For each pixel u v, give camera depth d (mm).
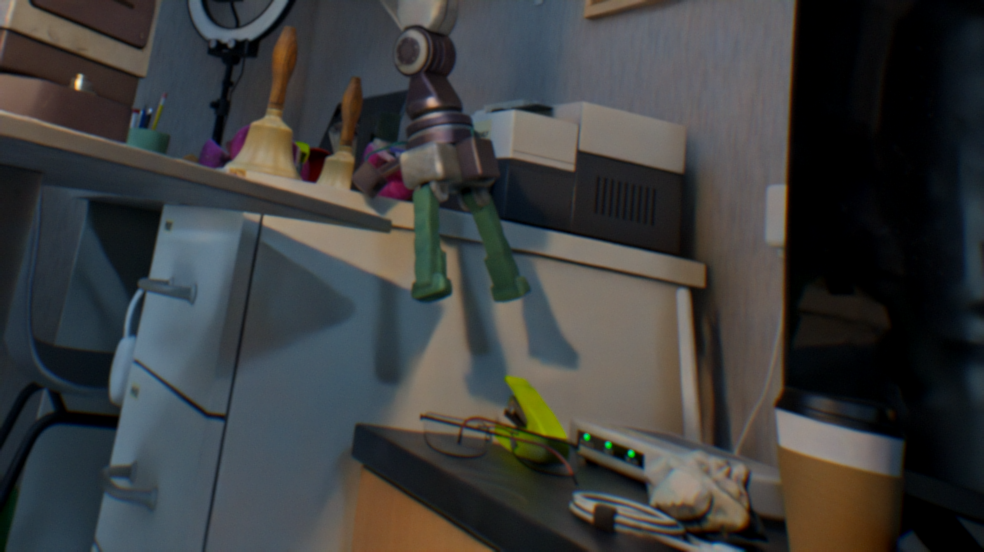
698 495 753
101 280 1990
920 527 767
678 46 1362
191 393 1050
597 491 857
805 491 652
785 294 884
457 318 1083
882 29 854
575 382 1116
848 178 851
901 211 804
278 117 1095
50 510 1903
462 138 963
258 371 1005
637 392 1139
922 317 773
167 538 1011
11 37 723
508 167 1148
